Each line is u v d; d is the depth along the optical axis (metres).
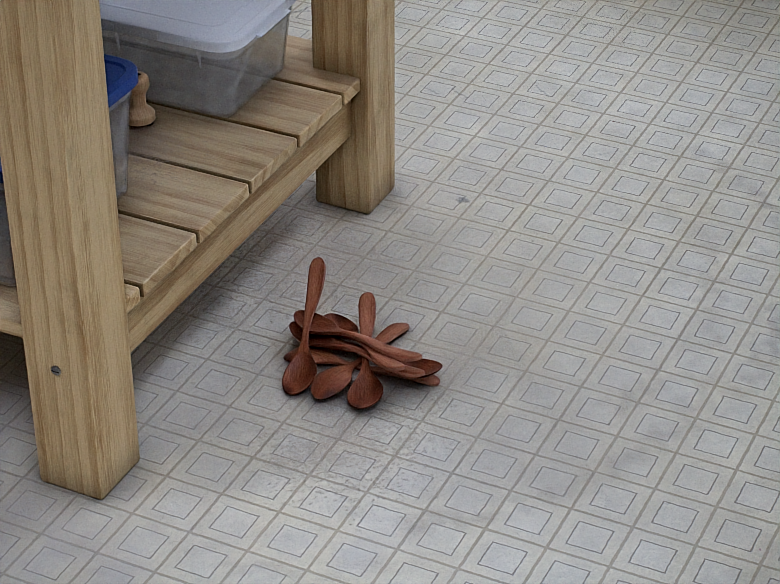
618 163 2.894
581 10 3.310
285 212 2.783
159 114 2.581
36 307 2.149
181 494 2.276
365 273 2.655
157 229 2.350
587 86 3.090
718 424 2.383
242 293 2.616
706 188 2.836
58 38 1.952
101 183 2.093
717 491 2.280
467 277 2.647
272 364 2.485
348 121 2.698
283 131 2.545
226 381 2.455
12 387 2.445
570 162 2.897
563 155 2.913
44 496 2.273
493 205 2.798
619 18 3.286
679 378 2.460
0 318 2.200
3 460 2.327
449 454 2.336
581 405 2.415
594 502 2.264
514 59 3.165
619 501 2.266
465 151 2.923
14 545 2.204
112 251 2.149
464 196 2.818
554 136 2.960
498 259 2.683
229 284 2.633
